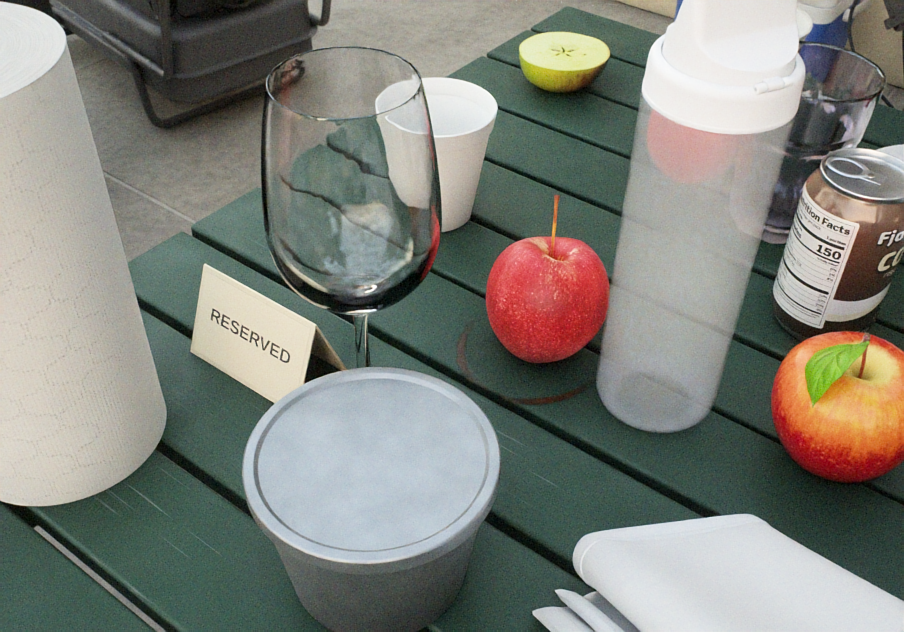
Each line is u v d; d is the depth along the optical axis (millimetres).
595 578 432
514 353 586
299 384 555
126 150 2156
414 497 415
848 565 493
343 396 460
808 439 497
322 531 401
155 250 678
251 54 2135
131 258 1866
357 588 413
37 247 417
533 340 564
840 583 380
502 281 563
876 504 523
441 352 606
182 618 463
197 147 2171
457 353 605
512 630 462
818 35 2145
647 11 2765
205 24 2041
